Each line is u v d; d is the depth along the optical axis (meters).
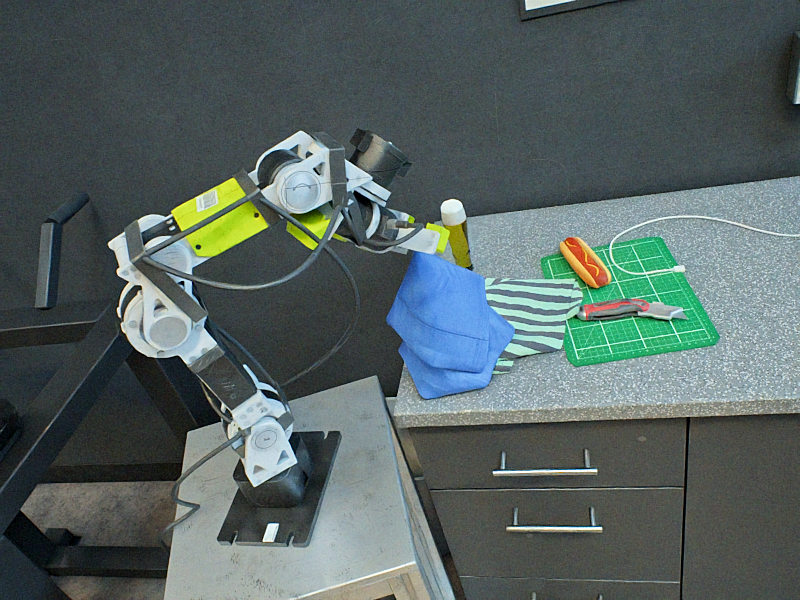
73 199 1.418
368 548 0.775
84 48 1.276
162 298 0.637
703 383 0.881
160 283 0.622
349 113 1.275
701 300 1.011
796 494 0.982
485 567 1.253
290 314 1.644
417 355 0.936
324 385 1.795
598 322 1.023
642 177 1.266
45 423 1.024
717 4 1.058
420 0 1.123
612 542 1.135
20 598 0.941
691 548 1.110
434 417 0.961
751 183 1.231
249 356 0.803
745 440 0.926
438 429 1.016
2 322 1.327
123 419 2.042
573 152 1.255
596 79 1.162
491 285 1.124
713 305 0.996
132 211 1.513
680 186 1.265
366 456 0.890
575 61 1.148
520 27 1.126
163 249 0.614
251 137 1.342
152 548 1.939
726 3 1.055
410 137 1.288
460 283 0.917
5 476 0.946
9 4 1.243
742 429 0.914
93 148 1.420
